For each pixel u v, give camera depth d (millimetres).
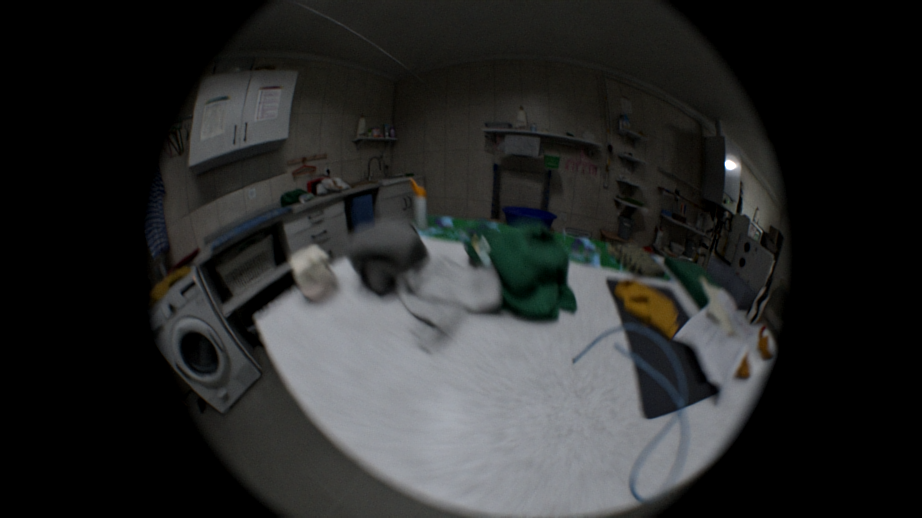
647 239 1599
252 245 642
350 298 315
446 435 126
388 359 211
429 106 1933
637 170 1374
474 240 437
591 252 520
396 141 2291
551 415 139
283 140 752
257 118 409
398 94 1953
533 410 149
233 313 556
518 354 227
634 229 1647
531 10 447
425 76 1731
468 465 93
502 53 1271
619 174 1505
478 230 419
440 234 620
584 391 157
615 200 1643
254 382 417
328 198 1133
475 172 2136
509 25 720
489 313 304
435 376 196
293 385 126
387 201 1841
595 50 705
